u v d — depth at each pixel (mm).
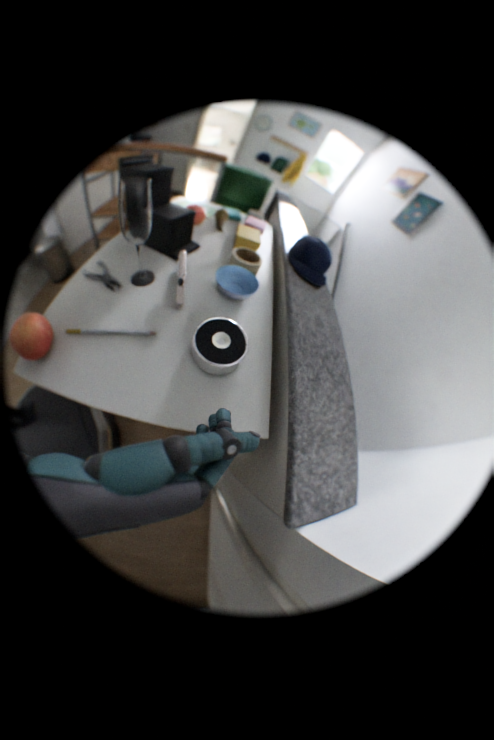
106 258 270
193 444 82
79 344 192
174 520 572
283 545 169
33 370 129
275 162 1494
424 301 782
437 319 690
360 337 1340
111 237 821
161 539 484
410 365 851
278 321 433
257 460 349
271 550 185
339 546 112
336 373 329
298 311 359
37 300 567
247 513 313
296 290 395
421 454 495
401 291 970
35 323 114
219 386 279
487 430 305
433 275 701
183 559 462
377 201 1140
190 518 611
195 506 68
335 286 1710
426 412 674
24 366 118
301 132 1013
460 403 488
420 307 813
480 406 375
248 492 343
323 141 1090
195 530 584
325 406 281
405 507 155
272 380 384
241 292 390
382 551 81
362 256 1404
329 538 133
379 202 1115
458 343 549
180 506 62
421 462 380
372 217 1241
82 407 450
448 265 580
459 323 545
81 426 419
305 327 345
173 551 470
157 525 519
